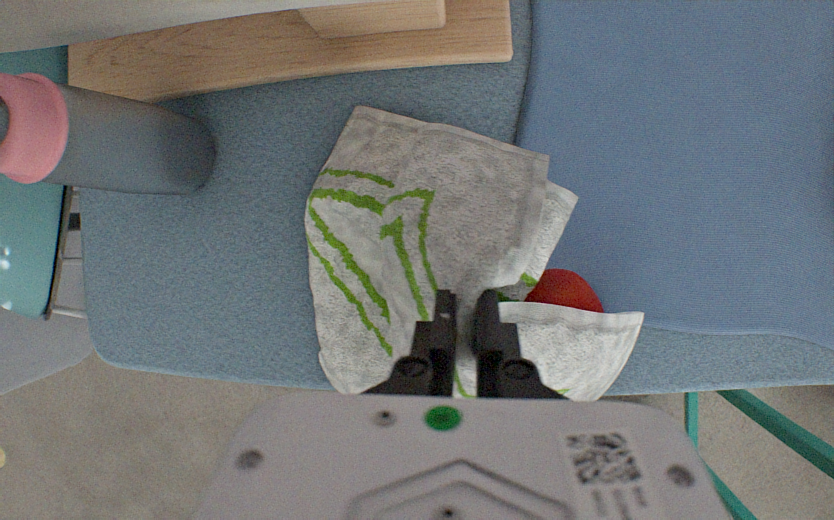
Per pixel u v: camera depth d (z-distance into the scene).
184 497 1.341
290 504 0.071
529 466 0.077
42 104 0.161
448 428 0.087
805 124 0.254
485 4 0.259
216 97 0.297
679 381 0.280
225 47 0.279
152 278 0.315
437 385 0.130
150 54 0.285
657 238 0.273
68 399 1.364
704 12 0.255
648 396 1.147
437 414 0.091
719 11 0.254
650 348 0.280
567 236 0.279
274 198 0.298
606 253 0.278
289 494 0.073
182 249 0.310
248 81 0.281
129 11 0.185
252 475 0.077
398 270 0.203
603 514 0.066
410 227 0.196
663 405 1.144
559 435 0.084
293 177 0.296
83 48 0.291
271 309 0.306
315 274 0.285
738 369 0.274
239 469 0.079
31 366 0.559
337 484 0.075
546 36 0.269
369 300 0.290
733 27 0.254
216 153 0.300
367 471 0.078
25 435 1.408
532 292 0.228
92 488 1.391
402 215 0.201
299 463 0.080
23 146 0.157
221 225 0.304
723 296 0.270
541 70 0.271
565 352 0.209
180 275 0.312
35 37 0.197
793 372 0.270
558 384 0.221
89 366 1.337
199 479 1.325
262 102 0.294
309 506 0.071
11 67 0.272
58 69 0.302
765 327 0.268
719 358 0.275
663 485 0.071
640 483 0.072
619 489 0.071
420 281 0.193
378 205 0.230
